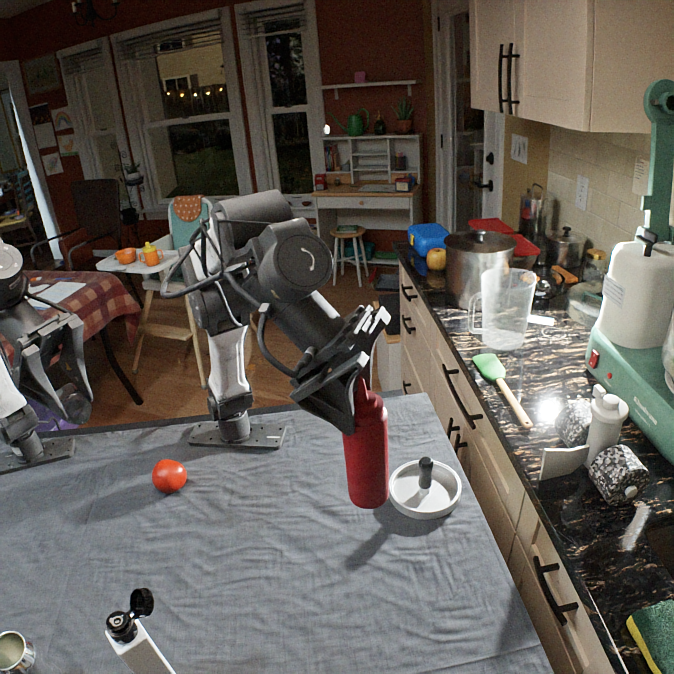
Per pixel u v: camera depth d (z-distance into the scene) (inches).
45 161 186.24
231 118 155.09
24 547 30.26
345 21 127.57
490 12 52.43
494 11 51.28
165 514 32.93
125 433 41.29
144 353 123.55
